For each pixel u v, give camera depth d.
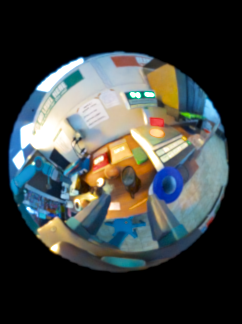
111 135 0.528
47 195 0.241
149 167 0.293
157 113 0.368
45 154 0.355
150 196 0.070
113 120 0.419
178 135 0.200
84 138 0.446
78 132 0.374
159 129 0.264
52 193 0.341
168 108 0.185
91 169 0.450
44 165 0.106
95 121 0.384
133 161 0.352
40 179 0.223
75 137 0.388
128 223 0.507
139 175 0.292
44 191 0.224
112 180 0.333
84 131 0.421
